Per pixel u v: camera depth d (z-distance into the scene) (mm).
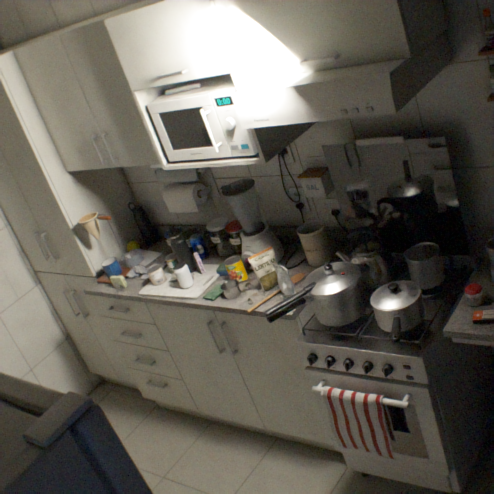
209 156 2557
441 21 2134
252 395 3054
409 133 2494
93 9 3022
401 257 2680
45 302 3844
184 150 2615
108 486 963
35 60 2919
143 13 2329
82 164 3146
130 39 2433
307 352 2487
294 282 2750
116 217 3523
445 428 2358
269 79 2270
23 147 3132
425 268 2412
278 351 2758
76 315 3708
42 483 856
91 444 928
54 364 3896
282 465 3076
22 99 3035
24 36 3402
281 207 3064
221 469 3170
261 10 2147
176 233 3022
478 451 2653
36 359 3793
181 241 3039
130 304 3202
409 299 2247
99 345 3817
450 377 2376
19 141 3124
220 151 2511
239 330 2826
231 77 2521
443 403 2333
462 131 2370
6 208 3556
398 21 1917
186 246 3062
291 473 3013
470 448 2575
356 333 2353
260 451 3205
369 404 2329
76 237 3316
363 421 2397
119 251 3545
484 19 2104
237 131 2410
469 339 2137
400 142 2394
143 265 3385
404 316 2242
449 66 2262
